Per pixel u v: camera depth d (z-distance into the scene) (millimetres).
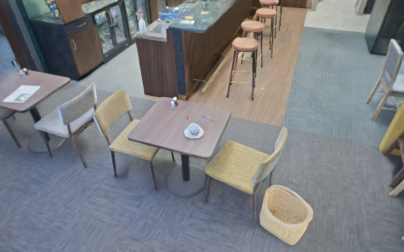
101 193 2659
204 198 2611
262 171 1923
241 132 3381
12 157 3048
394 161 2988
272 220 2185
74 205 2552
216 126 2293
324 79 4424
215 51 4686
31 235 2317
